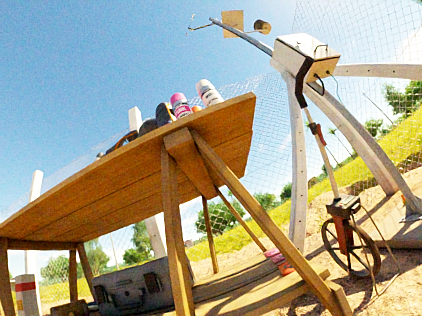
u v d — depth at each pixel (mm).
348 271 478
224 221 31767
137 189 538
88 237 805
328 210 496
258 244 694
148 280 414
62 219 478
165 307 395
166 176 338
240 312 240
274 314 513
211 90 492
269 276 364
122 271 448
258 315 225
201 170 511
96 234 811
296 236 900
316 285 204
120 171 406
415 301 166
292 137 1287
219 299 344
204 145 359
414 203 407
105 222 693
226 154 589
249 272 479
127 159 377
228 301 312
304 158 1126
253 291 315
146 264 454
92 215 563
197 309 321
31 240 506
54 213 417
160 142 380
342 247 480
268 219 272
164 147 373
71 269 724
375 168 1012
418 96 13343
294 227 930
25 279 536
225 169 327
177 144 347
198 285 558
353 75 894
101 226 721
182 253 296
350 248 458
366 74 786
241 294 326
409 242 331
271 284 309
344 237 460
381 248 478
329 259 732
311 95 1459
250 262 609
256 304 247
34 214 362
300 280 258
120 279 433
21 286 488
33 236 482
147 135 362
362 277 399
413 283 213
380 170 967
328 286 209
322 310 386
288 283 272
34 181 1489
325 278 234
